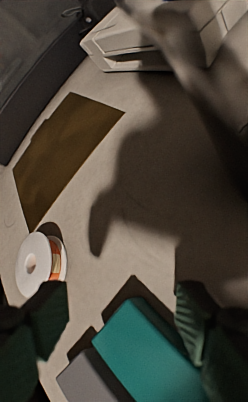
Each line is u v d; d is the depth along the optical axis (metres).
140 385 0.081
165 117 0.171
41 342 0.059
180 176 0.141
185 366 0.075
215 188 0.122
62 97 0.337
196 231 0.120
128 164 0.174
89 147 0.217
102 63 0.247
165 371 0.078
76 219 0.186
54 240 0.190
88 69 0.326
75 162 0.222
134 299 0.110
